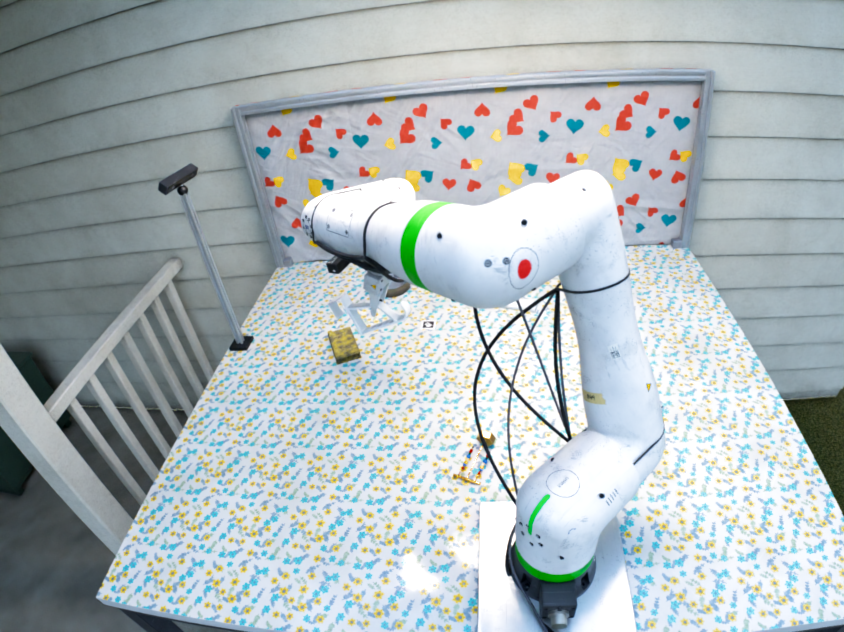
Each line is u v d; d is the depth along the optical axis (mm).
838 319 1879
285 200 1757
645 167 1571
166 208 1870
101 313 2248
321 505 1031
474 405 886
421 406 1234
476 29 1415
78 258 2064
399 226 671
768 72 1371
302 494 1058
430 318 1522
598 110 1478
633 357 731
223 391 1355
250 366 1431
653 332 1353
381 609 838
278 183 1719
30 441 1212
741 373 1184
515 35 1413
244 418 1263
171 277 1952
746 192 1618
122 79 1574
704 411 1107
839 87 1352
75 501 1383
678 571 820
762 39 1314
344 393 1301
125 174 1794
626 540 887
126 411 2639
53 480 1325
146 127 1676
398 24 1427
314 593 872
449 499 1012
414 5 1393
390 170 1664
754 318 1924
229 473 1121
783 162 1533
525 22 1389
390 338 1466
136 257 2031
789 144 1497
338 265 1102
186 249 1985
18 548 1930
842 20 1235
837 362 2006
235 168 1757
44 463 1272
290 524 999
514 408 1194
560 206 610
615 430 764
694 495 938
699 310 1405
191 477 1119
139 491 1691
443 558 908
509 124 1539
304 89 1568
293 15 1426
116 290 2150
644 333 1354
